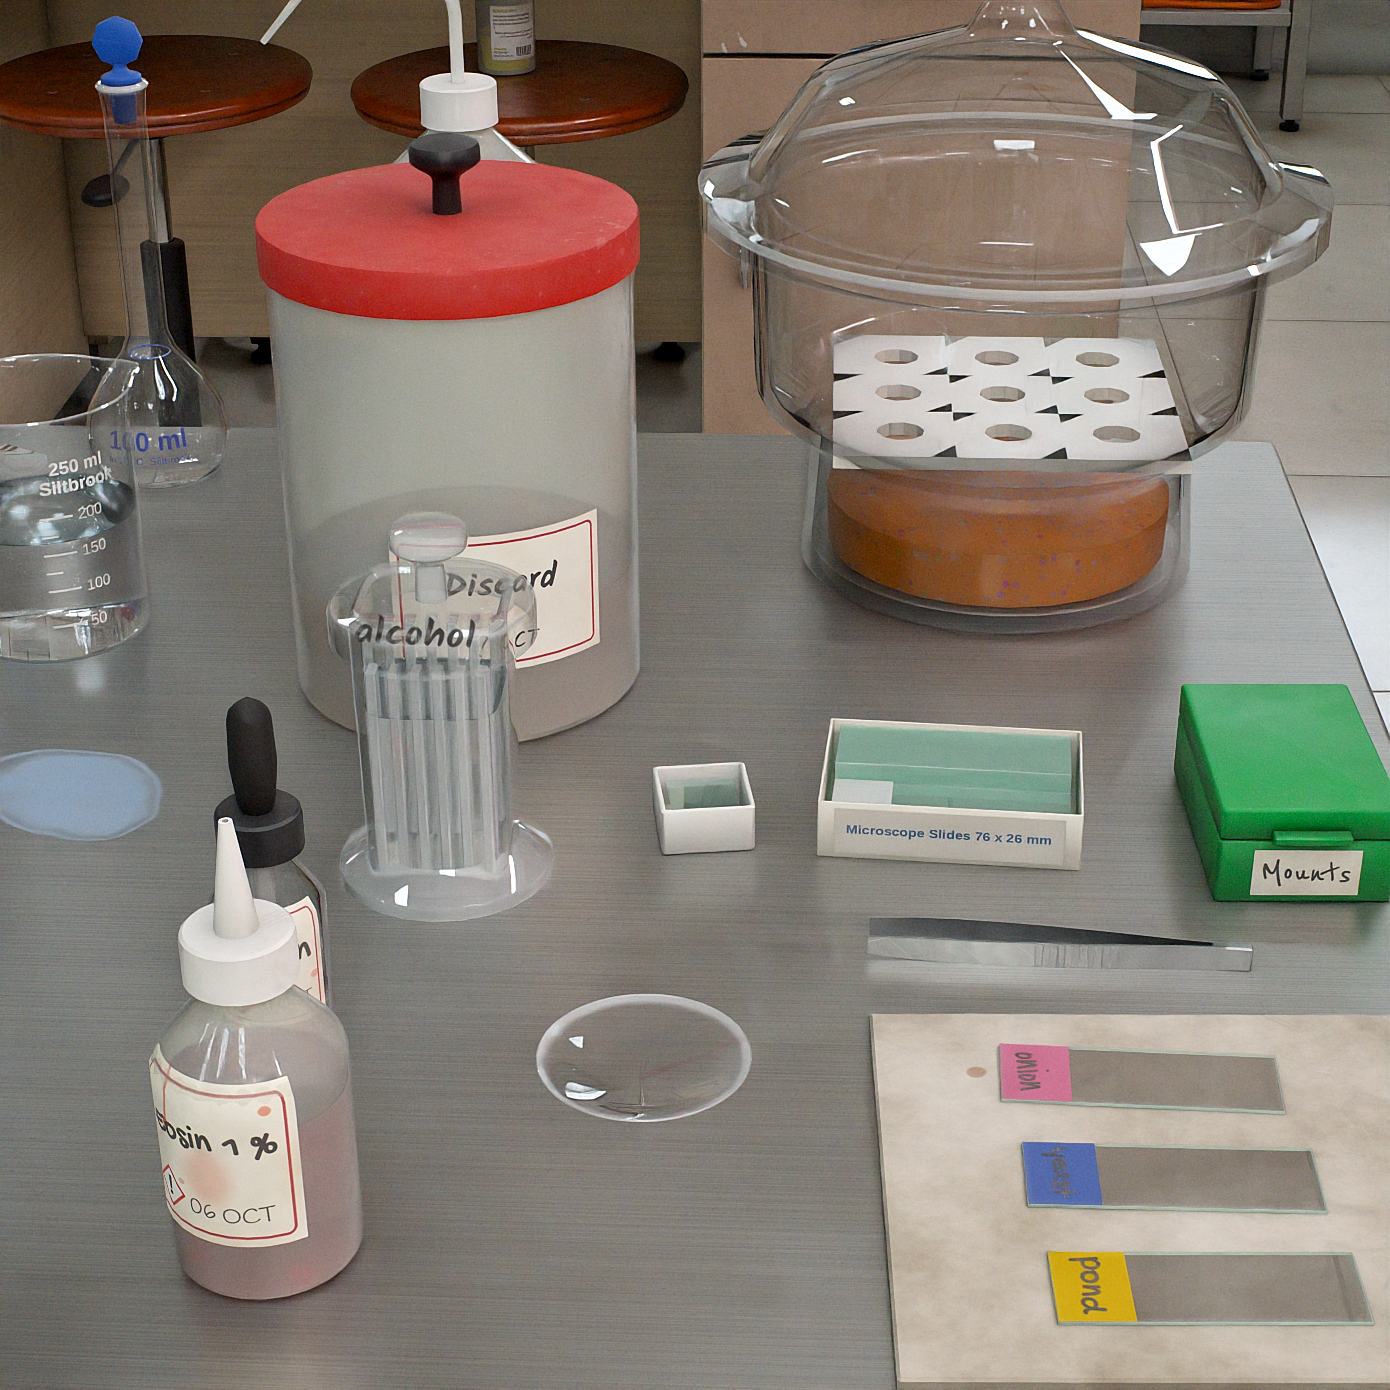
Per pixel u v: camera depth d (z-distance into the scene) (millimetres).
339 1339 616
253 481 1089
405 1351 612
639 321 3280
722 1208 659
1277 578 997
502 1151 681
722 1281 634
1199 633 954
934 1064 707
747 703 907
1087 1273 627
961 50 2592
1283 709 830
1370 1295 621
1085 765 865
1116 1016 727
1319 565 1008
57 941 772
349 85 3158
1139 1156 670
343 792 852
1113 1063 707
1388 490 3231
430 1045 724
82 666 935
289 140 3194
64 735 888
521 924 780
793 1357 610
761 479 1087
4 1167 675
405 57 2872
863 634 955
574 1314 624
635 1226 653
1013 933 766
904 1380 597
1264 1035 718
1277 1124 682
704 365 2763
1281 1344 606
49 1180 671
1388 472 3283
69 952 767
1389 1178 661
